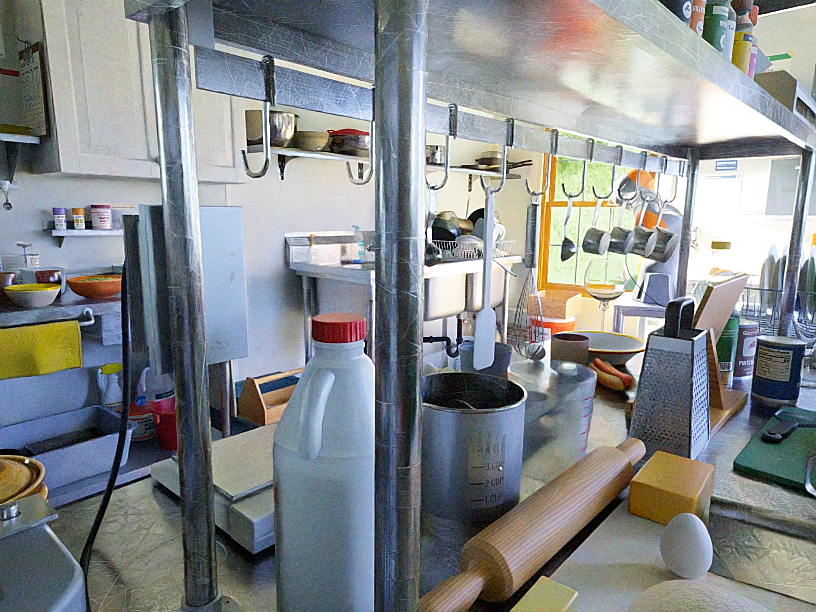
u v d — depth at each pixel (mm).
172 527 604
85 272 2413
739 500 678
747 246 3468
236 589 507
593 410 974
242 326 476
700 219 3621
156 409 2317
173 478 655
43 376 2345
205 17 408
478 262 3409
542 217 4363
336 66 522
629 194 2988
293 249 3151
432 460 566
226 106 2469
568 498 572
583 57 563
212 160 2449
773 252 1581
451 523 568
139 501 657
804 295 1460
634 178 3017
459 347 1133
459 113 644
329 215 3383
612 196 3096
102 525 608
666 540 510
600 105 809
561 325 3785
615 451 679
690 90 712
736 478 734
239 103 2508
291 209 3169
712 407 960
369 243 3597
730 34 642
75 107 2042
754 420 942
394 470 275
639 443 740
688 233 1352
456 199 4320
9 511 292
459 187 4330
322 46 508
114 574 528
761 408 1001
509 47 531
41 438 2188
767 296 1616
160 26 376
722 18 592
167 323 426
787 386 1026
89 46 2049
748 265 3476
